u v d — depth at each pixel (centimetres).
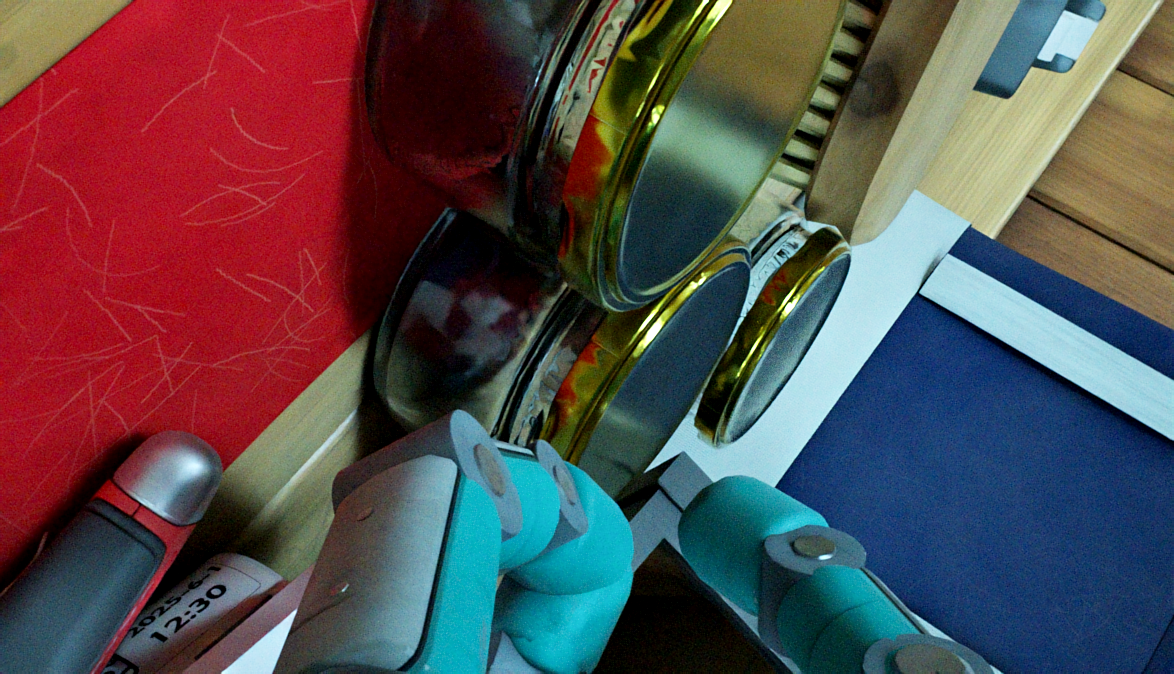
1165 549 46.1
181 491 19.8
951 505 47.1
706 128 20.7
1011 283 52.6
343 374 27.3
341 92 21.2
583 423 24.9
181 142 18.5
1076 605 45.3
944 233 53.5
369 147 22.9
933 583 45.8
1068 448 48.2
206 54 17.9
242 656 18.6
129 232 18.6
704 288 26.6
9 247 16.7
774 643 18.8
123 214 18.3
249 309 22.5
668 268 23.4
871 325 50.6
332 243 23.7
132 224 18.6
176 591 24.9
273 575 24.8
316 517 30.4
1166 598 45.2
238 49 18.4
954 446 48.2
